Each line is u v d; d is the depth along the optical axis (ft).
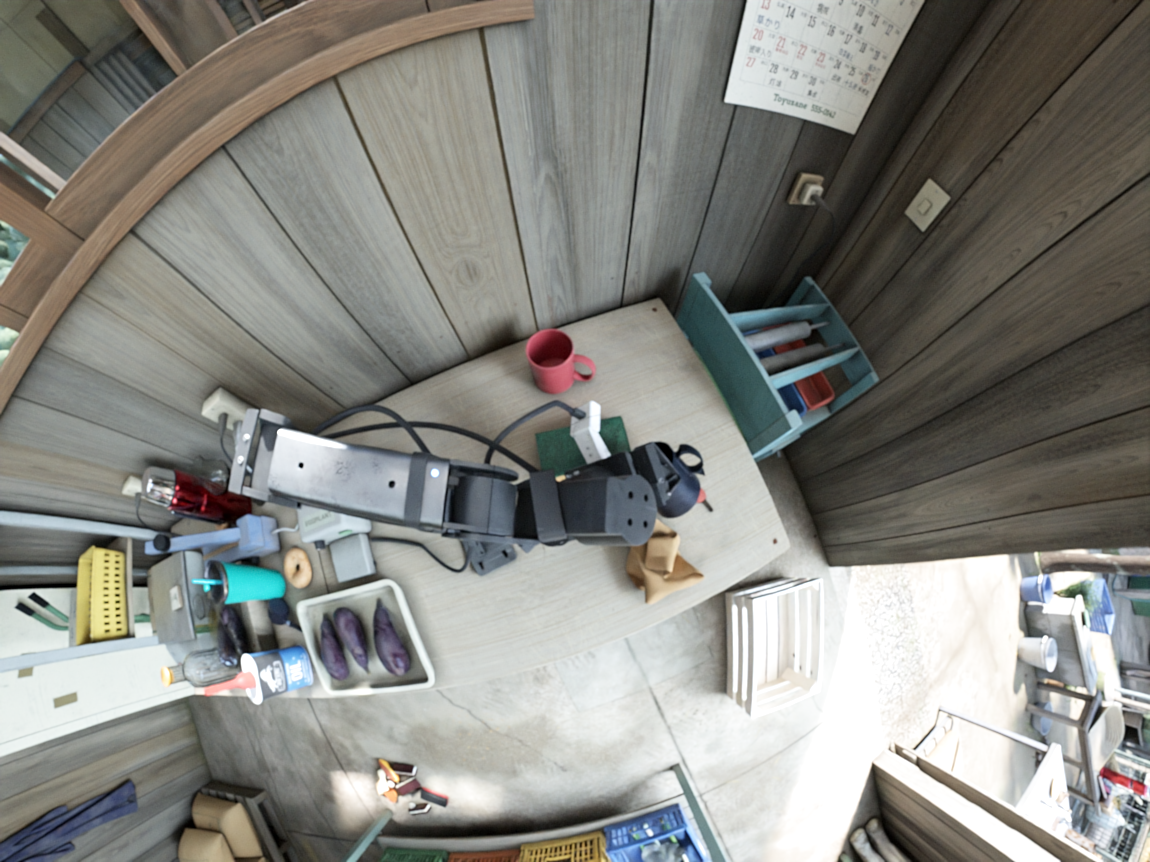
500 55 0.592
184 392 1.008
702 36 0.596
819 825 2.135
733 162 1.312
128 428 0.809
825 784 2.517
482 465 0.893
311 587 1.706
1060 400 0.634
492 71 0.645
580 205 1.419
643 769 3.123
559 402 1.276
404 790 2.628
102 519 0.990
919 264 1.486
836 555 3.809
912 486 2.285
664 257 1.991
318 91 0.437
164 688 1.801
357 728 3.219
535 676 3.727
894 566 3.853
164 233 0.430
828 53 0.570
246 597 1.263
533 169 1.139
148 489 0.888
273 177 0.596
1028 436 0.907
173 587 1.272
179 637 1.123
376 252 1.190
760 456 3.033
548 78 0.735
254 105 0.333
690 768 3.066
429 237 1.264
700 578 1.587
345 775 2.783
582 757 3.247
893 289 1.876
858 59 0.558
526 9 0.427
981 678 2.505
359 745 3.090
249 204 0.615
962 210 0.896
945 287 1.330
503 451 1.092
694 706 3.477
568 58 0.665
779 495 4.423
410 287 1.479
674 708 3.490
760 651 3.637
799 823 2.248
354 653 1.452
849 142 1.124
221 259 0.697
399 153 0.820
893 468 2.530
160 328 0.660
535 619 1.691
